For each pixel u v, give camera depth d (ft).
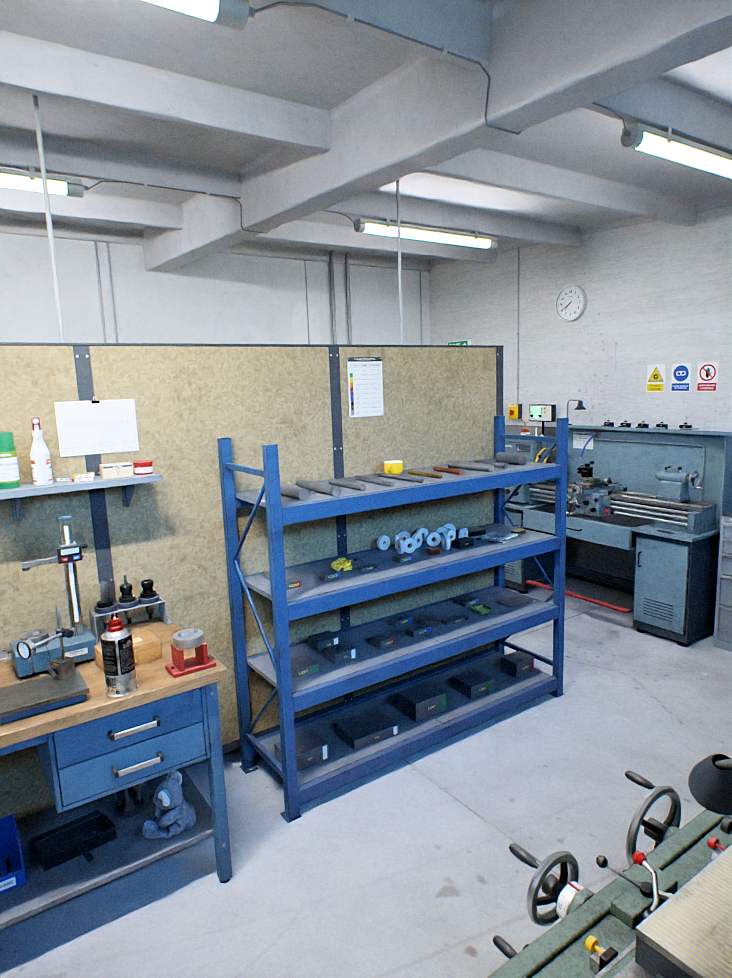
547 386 19.013
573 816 8.792
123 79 7.612
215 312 18.427
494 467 11.248
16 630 8.105
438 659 10.145
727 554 13.498
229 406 9.372
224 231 12.734
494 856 8.106
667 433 15.555
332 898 7.530
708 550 14.036
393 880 7.771
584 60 5.855
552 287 18.426
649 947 3.265
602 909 3.973
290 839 8.529
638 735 10.702
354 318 21.133
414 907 7.363
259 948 6.894
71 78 7.320
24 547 8.043
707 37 5.160
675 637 14.168
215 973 6.618
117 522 8.657
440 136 7.492
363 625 11.143
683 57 5.489
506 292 19.860
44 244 15.762
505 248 19.562
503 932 6.993
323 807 9.150
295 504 8.430
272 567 8.280
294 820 8.897
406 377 11.170
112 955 6.868
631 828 4.625
